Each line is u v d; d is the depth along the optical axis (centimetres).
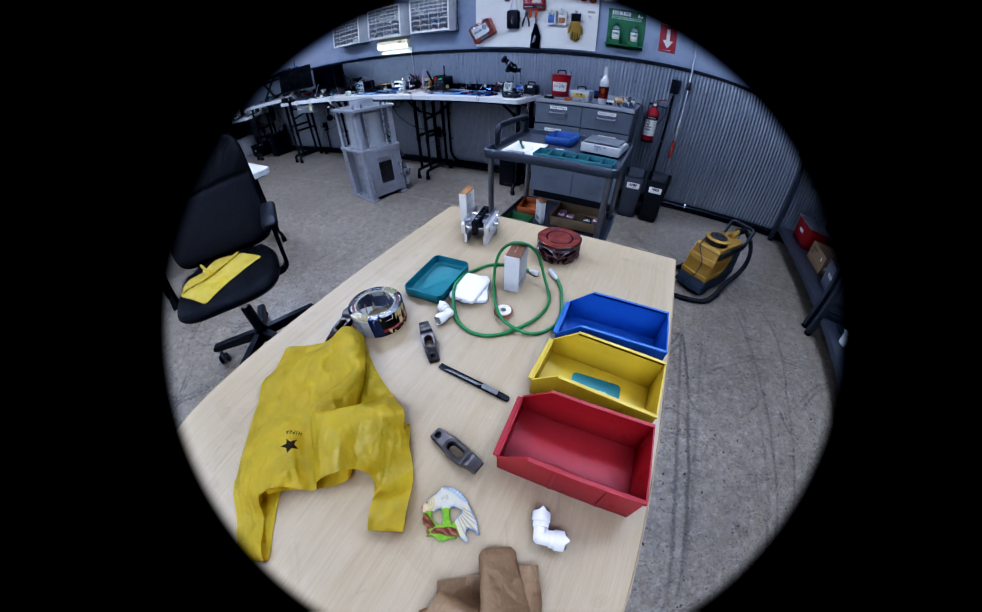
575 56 244.5
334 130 412.1
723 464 114.3
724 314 181.0
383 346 58.0
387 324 58.4
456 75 298.2
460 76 297.2
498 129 116.6
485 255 81.9
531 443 44.5
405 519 37.0
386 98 284.4
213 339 157.7
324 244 232.6
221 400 47.8
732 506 102.1
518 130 267.1
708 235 175.5
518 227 93.8
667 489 108.4
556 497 39.5
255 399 48.5
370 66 324.9
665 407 134.2
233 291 109.1
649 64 224.2
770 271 220.2
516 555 34.5
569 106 232.4
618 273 77.0
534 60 260.2
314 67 348.5
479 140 338.1
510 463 39.2
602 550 34.8
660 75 226.6
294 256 220.4
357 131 245.0
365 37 295.2
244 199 123.4
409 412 48.2
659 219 275.4
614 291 71.6
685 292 195.8
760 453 116.6
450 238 88.2
